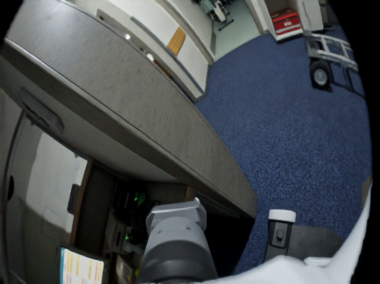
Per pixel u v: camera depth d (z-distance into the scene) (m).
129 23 1.006
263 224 0.663
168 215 0.191
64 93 0.117
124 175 0.782
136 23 1.008
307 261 0.202
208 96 1.710
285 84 0.738
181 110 0.256
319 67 0.282
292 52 0.655
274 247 0.434
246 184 0.548
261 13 0.816
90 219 0.720
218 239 0.909
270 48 0.940
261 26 0.972
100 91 0.143
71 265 0.391
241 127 1.088
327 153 0.337
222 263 0.793
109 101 0.153
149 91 0.203
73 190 0.643
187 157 0.257
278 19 0.592
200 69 1.761
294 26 0.489
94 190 0.769
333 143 0.287
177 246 0.096
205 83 1.793
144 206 0.445
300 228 0.352
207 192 0.362
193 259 0.084
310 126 0.493
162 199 0.475
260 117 0.931
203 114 1.664
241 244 0.741
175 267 0.078
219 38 2.104
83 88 0.125
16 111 0.396
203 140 0.302
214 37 2.117
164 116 0.223
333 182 0.262
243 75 1.245
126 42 0.171
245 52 1.314
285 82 0.739
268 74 0.930
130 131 0.176
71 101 0.134
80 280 0.403
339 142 0.230
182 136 0.251
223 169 0.368
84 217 0.689
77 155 0.652
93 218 0.738
